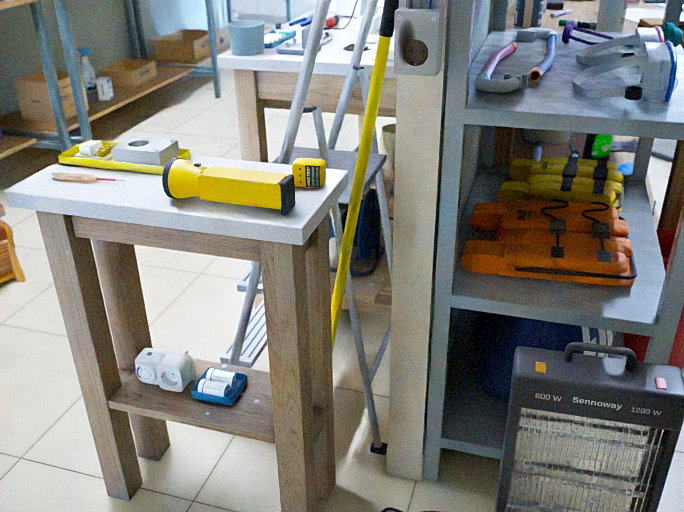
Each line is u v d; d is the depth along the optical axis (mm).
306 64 1244
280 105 1923
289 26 2179
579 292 1356
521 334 1554
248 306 1555
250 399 1423
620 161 2822
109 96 3858
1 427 1797
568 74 1367
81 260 1287
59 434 1770
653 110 1142
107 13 4391
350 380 1943
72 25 4091
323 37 1939
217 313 2263
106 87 3833
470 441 1527
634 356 1132
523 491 1330
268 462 1671
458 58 1140
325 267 1296
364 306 2078
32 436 1765
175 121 4157
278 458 1347
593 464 1257
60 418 1823
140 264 2569
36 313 2282
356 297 2072
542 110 1152
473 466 1648
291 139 1326
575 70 1395
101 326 1375
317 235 1232
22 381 1965
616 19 1773
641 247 1519
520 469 1306
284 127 4015
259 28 1781
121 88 4090
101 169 1278
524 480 1316
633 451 1221
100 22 4336
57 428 1790
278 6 6964
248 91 1861
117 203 1137
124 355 1535
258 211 1099
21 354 2080
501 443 1520
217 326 2195
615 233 1467
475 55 1569
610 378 1127
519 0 1845
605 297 1338
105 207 1142
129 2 4479
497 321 1644
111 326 1504
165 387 1446
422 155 1230
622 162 2811
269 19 7128
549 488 1310
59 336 2161
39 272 2528
